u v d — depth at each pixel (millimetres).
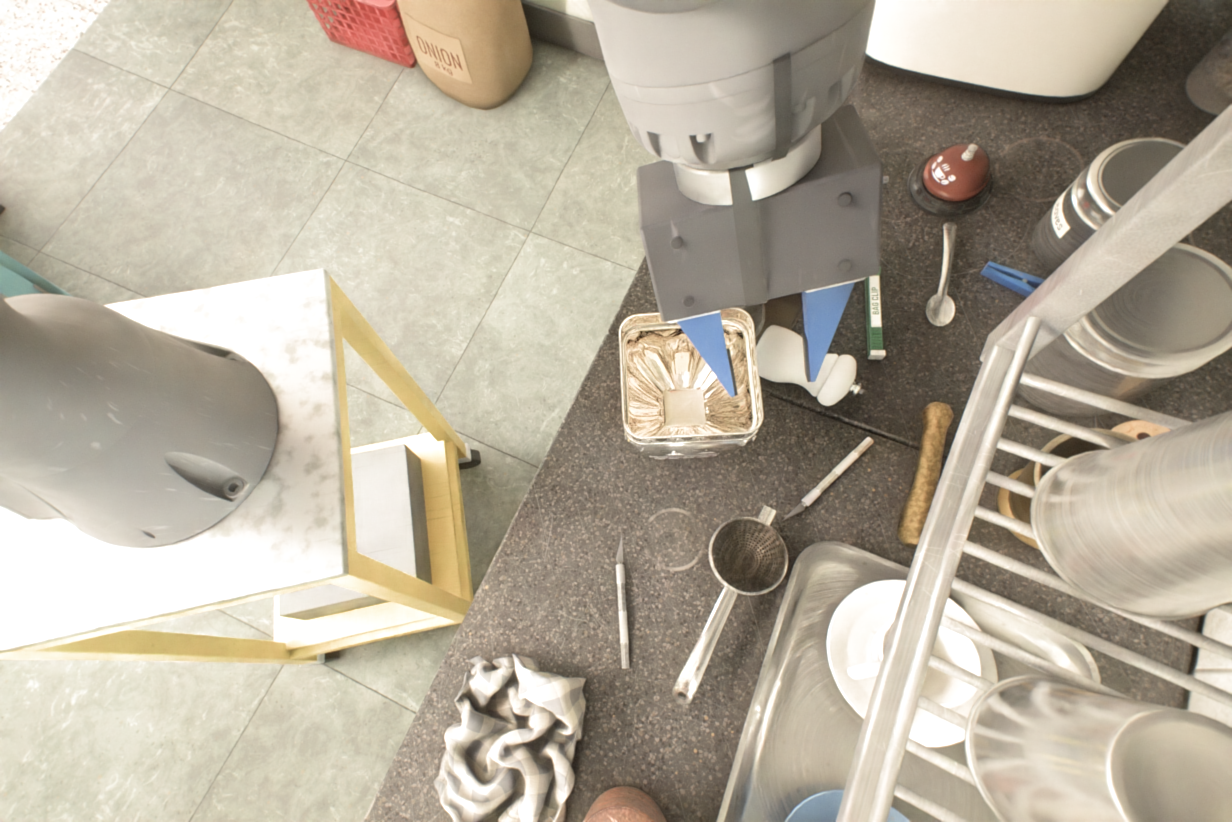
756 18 251
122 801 1505
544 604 740
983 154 816
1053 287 343
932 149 876
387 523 1306
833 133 337
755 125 279
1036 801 292
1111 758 255
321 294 904
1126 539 310
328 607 1286
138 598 796
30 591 810
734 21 251
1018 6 793
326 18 2042
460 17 1752
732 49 258
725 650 710
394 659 1539
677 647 714
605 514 765
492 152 1962
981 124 880
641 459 782
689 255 340
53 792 1525
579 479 781
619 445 790
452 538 1388
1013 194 846
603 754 690
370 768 1475
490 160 1954
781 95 269
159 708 1556
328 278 924
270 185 1987
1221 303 647
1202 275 657
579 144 1944
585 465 786
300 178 1987
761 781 671
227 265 1914
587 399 812
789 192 318
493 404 1715
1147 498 296
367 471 1343
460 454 1555
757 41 256
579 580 745
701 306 361
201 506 788
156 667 1584
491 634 735
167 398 717
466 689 699
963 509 333
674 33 258
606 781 683
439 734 709
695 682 683
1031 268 814
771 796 666
